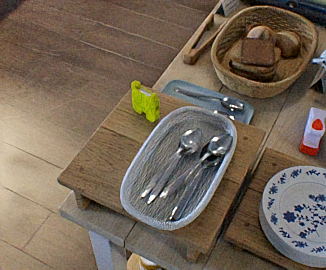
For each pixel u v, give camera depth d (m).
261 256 0.821
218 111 1.097
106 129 0.941
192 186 0.819
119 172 0.866
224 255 0.871
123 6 2.745
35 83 2.302
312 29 1.228
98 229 0.911
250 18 1.302
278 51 1.146
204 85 1.179
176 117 0.931
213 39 1.276
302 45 1.270
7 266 1.667
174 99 0.994
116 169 0.870
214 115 0.920
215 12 1.382
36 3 2.761
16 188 1.890
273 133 1.073
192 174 0.858
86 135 2.079
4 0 2.781
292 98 1.149
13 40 2.527
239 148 0.906
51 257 1.691
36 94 2.251
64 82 2.308
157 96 0.907
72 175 0.861
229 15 1.379
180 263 0.860
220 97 1.139
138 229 0.907
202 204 0.782
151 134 0.882
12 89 2.273
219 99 1.115
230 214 0.930
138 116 0.961
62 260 1.684
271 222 0.789
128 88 2.282
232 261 0.863
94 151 0.899
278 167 0.931
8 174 1.936
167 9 2.727
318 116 1.037
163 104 0.984
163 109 0.974
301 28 1.278
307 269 0.788
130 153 0.896
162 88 1.170
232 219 0.852
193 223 0.795
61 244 1.726
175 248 0.880
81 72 2.358
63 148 2.029
